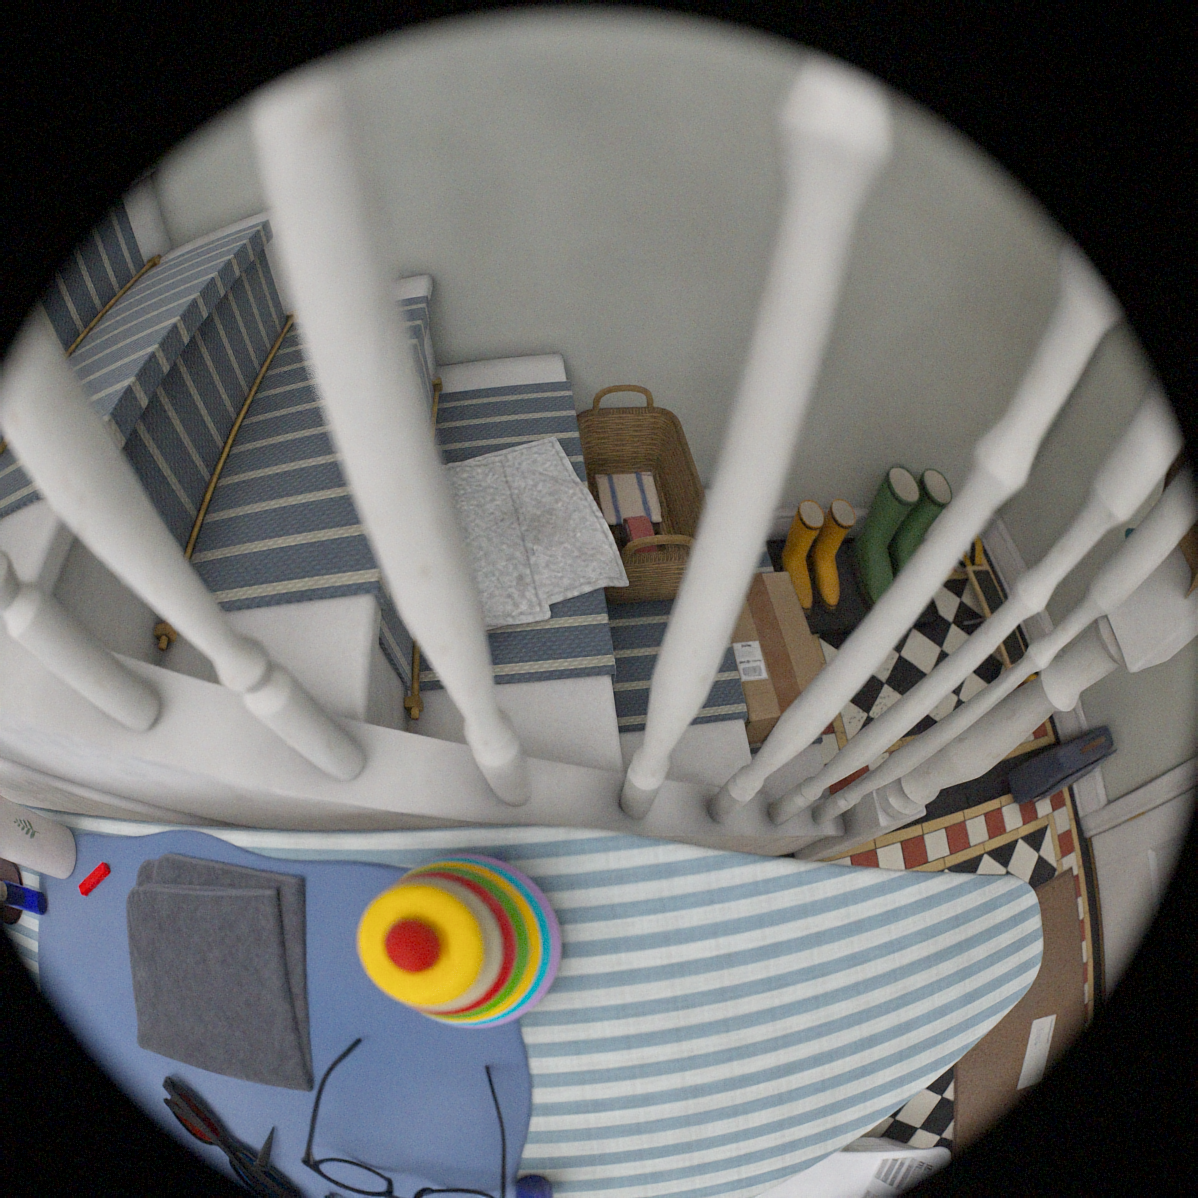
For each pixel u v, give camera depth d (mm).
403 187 677
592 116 598
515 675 700
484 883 288
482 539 779
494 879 307
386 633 599
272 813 448
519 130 613
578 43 467
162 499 477
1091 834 1100
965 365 1042
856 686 329
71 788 367
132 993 295
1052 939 991
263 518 552
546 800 506
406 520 166
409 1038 310
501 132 613
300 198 77
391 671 627
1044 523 1323
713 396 1164
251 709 273
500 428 914
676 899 362
